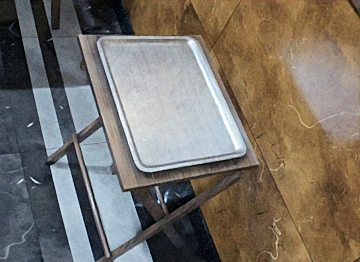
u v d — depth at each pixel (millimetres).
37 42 2173
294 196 1474
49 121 1962
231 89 1712
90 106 2103
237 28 1662
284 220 1519
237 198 1724
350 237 1298
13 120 1886
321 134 1365
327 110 1341
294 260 1491
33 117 1938
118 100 1274
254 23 1583
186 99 1410
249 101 1630
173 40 1522
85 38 1375
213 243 1869
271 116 1541
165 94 1384
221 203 1812
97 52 1365
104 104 1269
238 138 1395
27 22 2214
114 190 1916
